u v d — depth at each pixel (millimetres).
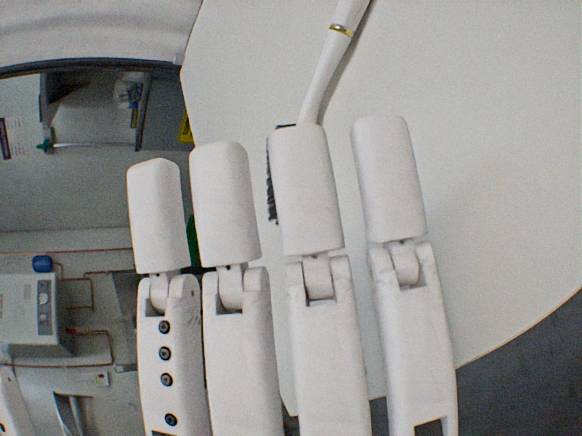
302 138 58
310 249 58
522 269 79
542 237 72
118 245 1735
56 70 413
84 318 1295
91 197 1492
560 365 429
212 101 371
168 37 557
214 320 56
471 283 99
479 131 93
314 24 176
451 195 108
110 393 1098
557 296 64
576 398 318
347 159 161
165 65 578
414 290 53
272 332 62
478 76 88
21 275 932
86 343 1207
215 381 50
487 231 93
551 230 68
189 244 1895
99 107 1078
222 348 53
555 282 66
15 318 783
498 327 86
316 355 50
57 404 699
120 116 1186
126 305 1282
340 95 161
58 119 979
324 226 58
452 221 108
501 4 64
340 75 160
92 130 1154
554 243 67
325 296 60
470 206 100
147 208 62
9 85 634
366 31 137
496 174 89
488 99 86
